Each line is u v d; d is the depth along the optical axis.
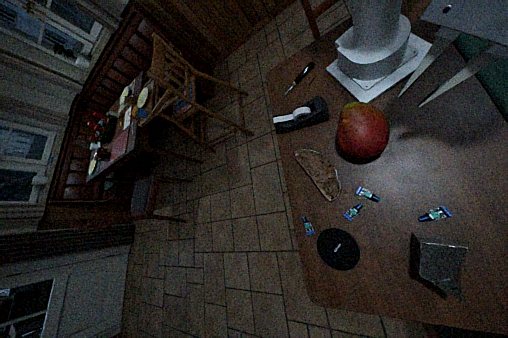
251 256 1.382
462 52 0.365
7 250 1.702
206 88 2.034
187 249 1.842
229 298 1.420
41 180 2.068
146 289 2.130
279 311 1.173
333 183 0.452
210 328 1.468
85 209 2.314
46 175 2.242
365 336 0.902
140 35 1.794
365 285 0.382
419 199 0.360
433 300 0.322
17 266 1.767
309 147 0.522
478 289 0.295
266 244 1.328
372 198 0.395
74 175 2.286
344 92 0.495
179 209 2.075
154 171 2.644
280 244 1.264
